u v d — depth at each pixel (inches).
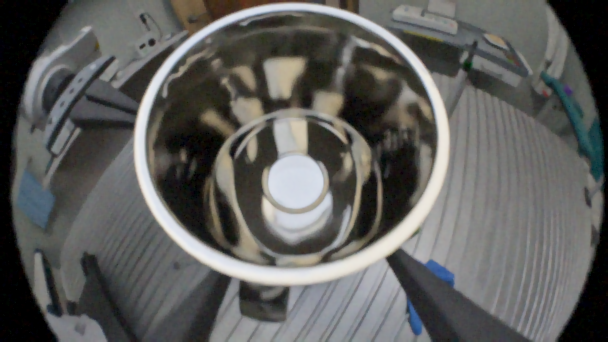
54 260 22.99
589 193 7.25
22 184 11.78
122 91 35.07
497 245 9.87
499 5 22.90
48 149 2.93
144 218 15.02
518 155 12.88
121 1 22.22
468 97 17.50
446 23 28.13
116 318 8.65
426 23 30.01
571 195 9.19
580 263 5.30
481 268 9.46
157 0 30.38
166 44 31.55
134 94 38.46
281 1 31.17
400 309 9.43
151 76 40.66
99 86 4.20
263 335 9.63
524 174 11.87
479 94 17.51
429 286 2.03
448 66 42.33
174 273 12.12
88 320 7.65
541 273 7.60
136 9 27.15
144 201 15.97
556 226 8.86
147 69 38.71
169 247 13.49
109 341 7.45
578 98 17.22
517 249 9.28
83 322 6.84
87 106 3.86
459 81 11.52
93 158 33.37
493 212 11.07
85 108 3.81
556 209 9.48
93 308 8.83
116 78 28.00
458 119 15.95
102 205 16.77
